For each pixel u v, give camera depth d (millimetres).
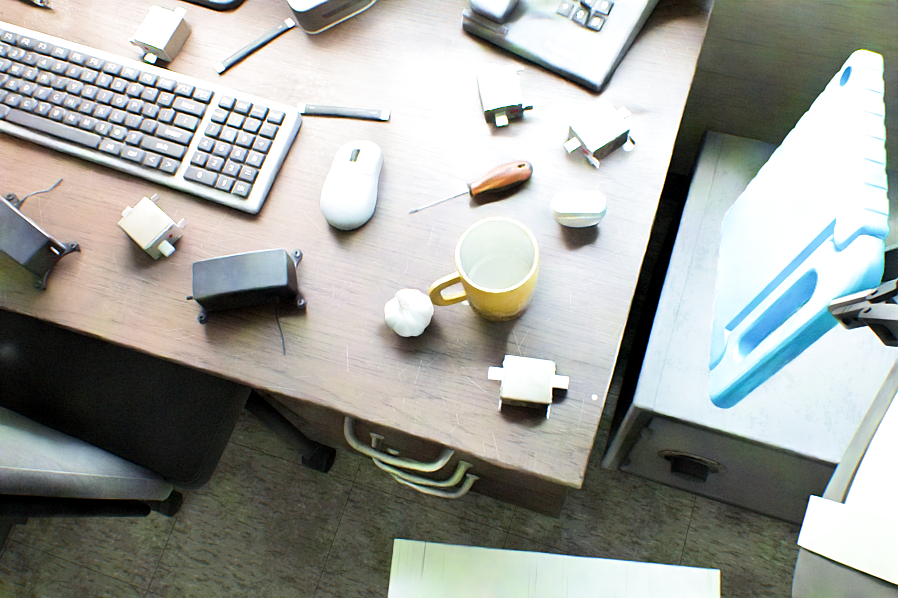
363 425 1092
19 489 806
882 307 489
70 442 1054
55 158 1007
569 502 1527
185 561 1565
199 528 1582
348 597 1514
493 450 843
